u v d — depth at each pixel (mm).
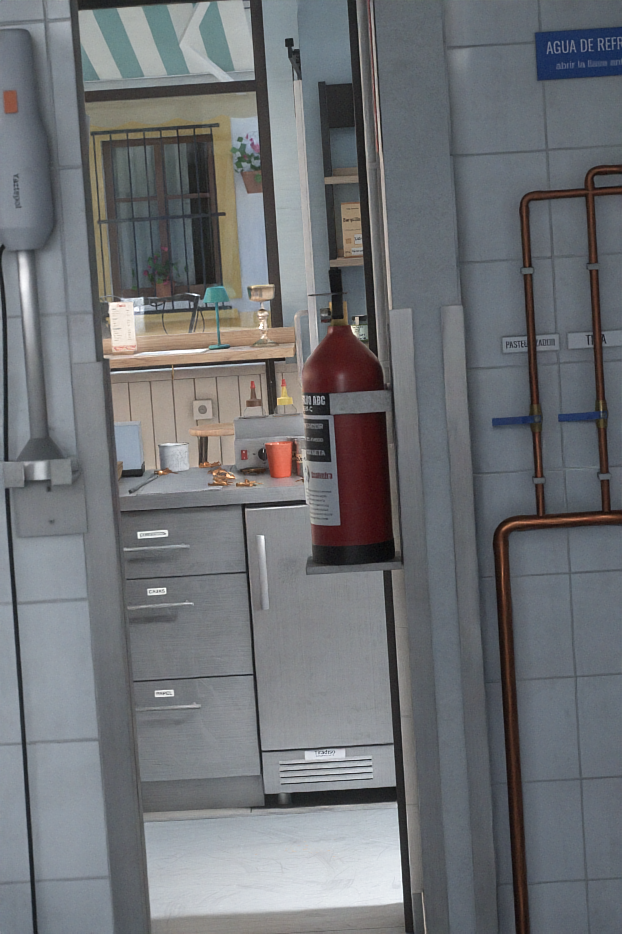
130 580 6529
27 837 3441
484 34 4515
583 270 4559
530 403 4589
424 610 4442
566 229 4551
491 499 4610
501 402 4590
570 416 4524
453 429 4404
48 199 3269
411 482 4416
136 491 6573
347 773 6567
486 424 4595
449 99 4530
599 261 4556
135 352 10507
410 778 5346
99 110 12805
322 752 6562
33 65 3264
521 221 4517
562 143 4534
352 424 4459
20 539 3394
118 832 3434
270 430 6891
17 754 3428
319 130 8372
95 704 3417
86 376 3364
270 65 10477
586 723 4653
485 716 4461
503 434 4596
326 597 6504
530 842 4681
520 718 4655
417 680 4456
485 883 4495
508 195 4547
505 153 4540
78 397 3368
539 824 4677
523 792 4671
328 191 8106
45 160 3264
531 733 4658
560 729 4656
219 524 6506
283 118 10501
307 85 8356
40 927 3455
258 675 6532
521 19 4510
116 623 3401
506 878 4690
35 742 3427
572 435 4593
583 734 4656
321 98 8073
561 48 4510
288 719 6543
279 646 6522
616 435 4591
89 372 3364
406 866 5404
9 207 3246
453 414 4401
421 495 4419
